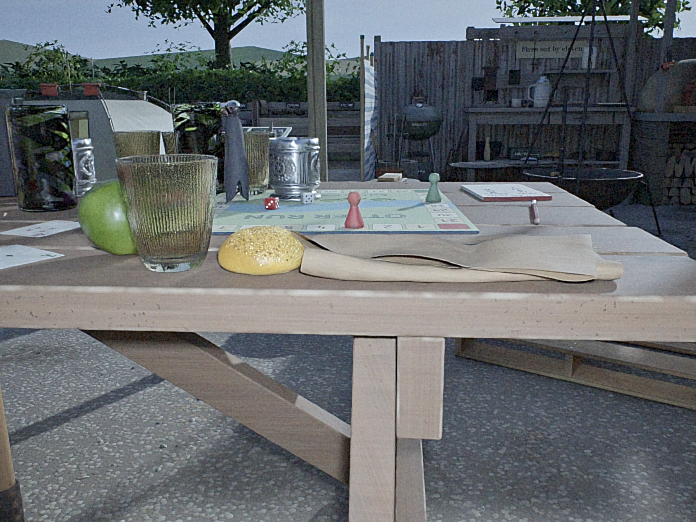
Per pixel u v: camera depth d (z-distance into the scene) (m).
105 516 1.383
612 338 0.482
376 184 1.146
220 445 1.669
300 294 0.493
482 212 0.841
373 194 0.994
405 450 0.892
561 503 1.418
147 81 11.572
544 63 6.171
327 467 0.914
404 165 4.658
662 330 0.477
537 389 1.985
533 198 0.944
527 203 0.915
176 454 1.627
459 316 0.487
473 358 2.214
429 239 0.583
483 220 0.783
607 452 1.624
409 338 0.496
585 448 1.643
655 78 5.637
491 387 2.001
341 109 10.866
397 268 0.501
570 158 6.145
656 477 1.514
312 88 2.519
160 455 1.623
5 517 0.978
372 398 0.531
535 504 1.415
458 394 1.954
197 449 1.650
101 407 1.885
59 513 1.394
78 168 0.997
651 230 4.454
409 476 0.829
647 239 0.668
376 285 0.504
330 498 1.441
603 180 3.704
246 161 0.910
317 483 1.499
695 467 1.554
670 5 5.101
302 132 10.144
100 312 0.509
